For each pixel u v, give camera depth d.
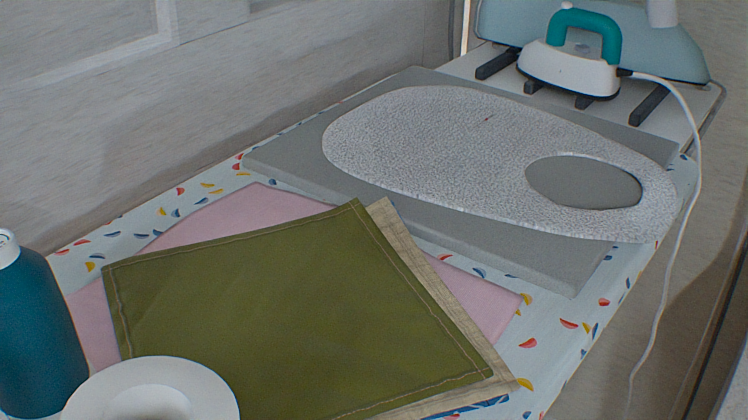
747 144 0.882
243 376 0.404
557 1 0.787
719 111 0.888
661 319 1.084
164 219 0.545
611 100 0.758
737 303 0.988
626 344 1.146
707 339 1.045
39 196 0.607
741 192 0.916
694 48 0.742
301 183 0.576
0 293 0.321
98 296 0.464
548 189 0.567
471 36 1.062
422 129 0.647
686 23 0.865
